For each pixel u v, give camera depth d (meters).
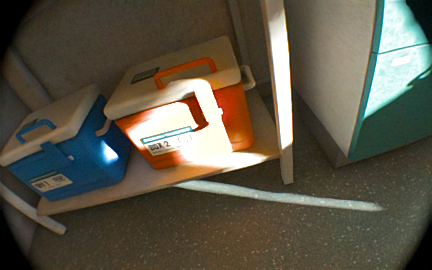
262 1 0.298
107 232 0.717
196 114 0.494
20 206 0.596
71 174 0.585
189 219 0.670
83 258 0.661
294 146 0.758
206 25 0.778
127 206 0.780
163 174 0.618
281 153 0.541
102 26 0.727
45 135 0.484
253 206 0.639
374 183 0.569
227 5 0.736
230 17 0.767
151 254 0.616
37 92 0.816
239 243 0.571
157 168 0.632
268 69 0.937
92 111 0.597
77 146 0.518
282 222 0.578
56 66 0.800
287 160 0.559
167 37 0.792
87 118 0.568
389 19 0.268
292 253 0.512
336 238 0.503
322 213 0.561
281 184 0.665
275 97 0.420
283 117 0.450
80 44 0.758
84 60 0.805
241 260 0.537
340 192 0.586
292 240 0.536
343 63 0.423
